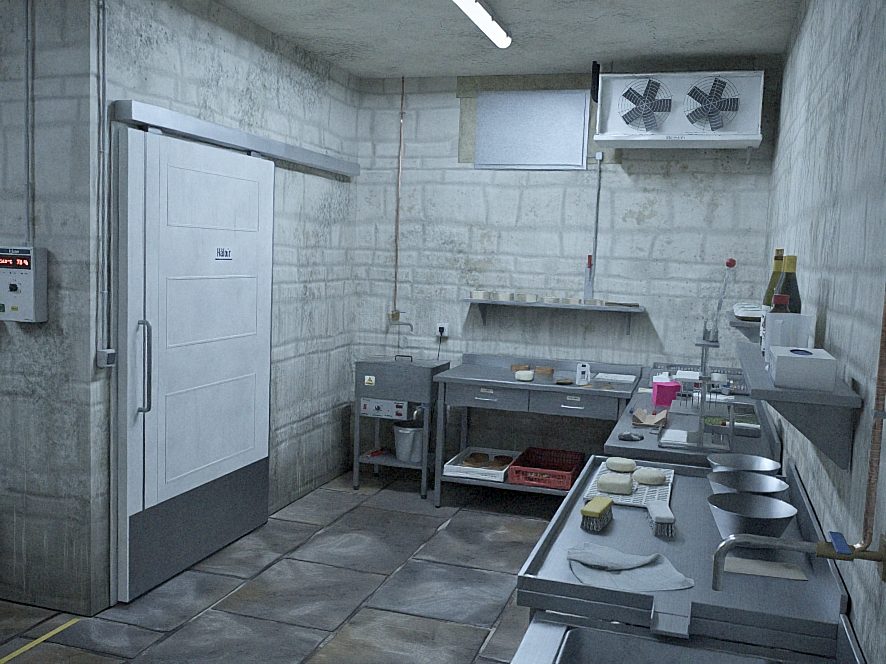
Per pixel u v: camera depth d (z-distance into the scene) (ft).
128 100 11.939
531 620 6.556
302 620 12.433
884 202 5.565
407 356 19.334
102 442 12.306
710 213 18.009
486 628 12.464
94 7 11.519
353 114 19.943
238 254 15.000
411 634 12.119
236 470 15.428
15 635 11.634
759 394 5.963
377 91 20.049
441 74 19.287
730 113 16.440
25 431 12.402
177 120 12.942
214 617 12.416
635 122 16.690
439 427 17.960
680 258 18.251
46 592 12.500
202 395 14.217
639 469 9.591
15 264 11.809
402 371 18.647
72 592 12.352
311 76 17.800
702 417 11.593
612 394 16.693
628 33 15.162
